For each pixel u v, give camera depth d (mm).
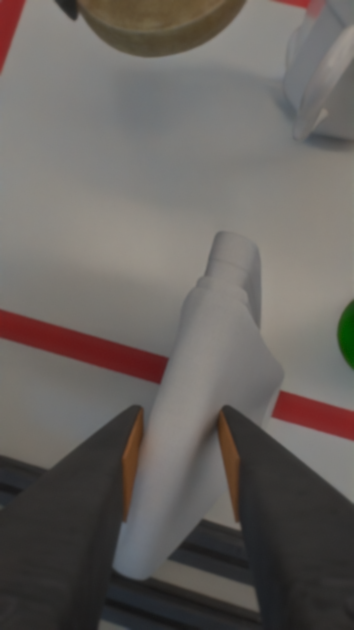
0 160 404
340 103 330
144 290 387
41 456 374
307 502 90
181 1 266
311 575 67
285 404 372
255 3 413
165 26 268
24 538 77
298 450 368
